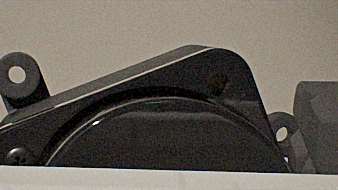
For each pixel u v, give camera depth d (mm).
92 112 114
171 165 102
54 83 252
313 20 296
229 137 103
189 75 114
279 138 287
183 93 115
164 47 269
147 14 267
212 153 103
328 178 75
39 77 131
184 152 102
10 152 111
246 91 115
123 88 113
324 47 298
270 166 104
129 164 101
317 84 120
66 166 100
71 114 112
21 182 70
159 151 102
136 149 101
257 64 285
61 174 73
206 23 276
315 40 296
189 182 72
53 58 252
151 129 101
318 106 113
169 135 102
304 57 294
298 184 73
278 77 288
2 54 245
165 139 102
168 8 270
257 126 115
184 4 273
